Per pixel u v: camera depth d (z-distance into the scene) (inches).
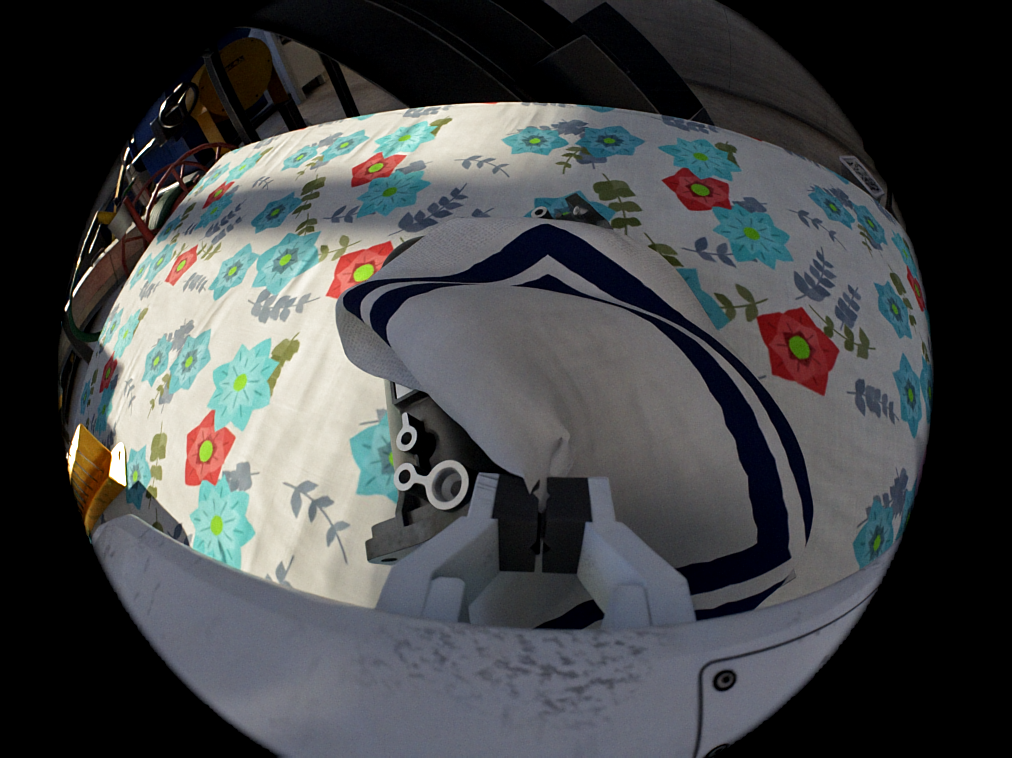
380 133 16.70
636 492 5.21
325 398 9.92
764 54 56.16
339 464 8.99
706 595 4.83
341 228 13.25
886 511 5.60
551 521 3.04
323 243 13.04
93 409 12.56
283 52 96.92
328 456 9.13
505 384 4.00
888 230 9.57
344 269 12.11
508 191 12.57
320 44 30.66
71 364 75.26
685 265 10.03
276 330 11.45
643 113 14.33
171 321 13.30
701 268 9.91
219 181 19.54
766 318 8.87
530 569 3.32
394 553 4.94
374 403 9.60
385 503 8.38
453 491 4.81
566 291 6.93
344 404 9.73
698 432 5.05
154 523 8.93
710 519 4.91
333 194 14.59
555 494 3.32
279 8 22.40
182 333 12.67
